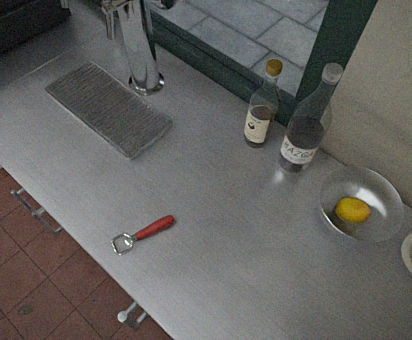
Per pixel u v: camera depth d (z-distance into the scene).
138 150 0.836
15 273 1.540
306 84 0.779
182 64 1.037
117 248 0.725
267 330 0.654
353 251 0.746
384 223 0.756
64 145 0.859
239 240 0.747
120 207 0.776
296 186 0.827
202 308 0.670
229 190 0.812
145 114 0.895
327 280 0.710
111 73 1.002
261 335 0.649
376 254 0.745
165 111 0.935
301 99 0.820
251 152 0.874
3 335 1.413
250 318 0.664
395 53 0.598
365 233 0.756
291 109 0.866
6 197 1.736
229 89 0.985
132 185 0.807
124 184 0.808
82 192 0.792
